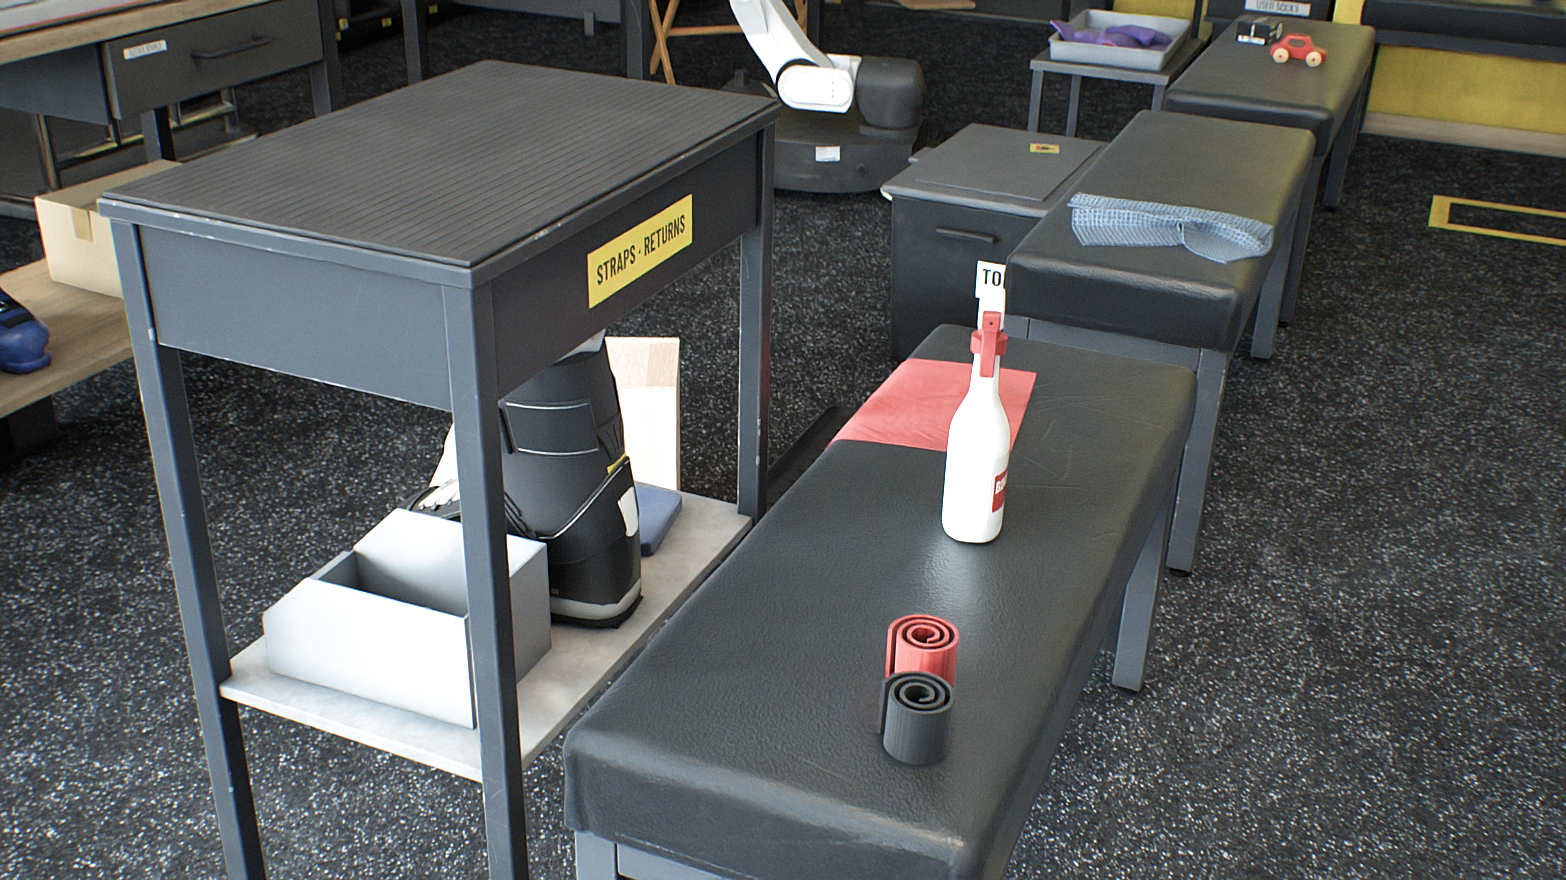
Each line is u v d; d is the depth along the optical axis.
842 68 4.034
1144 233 2.365
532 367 1.274
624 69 5.308
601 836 1.249
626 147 1.429
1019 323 2.332
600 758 1.212
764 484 1.809
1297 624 2.292
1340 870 1.814
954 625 1.368
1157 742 2.025
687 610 1.385
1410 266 3.751
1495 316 3.461
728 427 2.843
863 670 1.301
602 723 1.232
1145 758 1.994
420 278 1.160
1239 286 2.192
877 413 1.763
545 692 1.491
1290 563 2.452
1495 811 1.918
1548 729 2.074
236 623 2.219
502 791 1.370
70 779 1.900
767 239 1.665
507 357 1.234
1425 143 4.794
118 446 2.708
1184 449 2.325
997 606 1.398
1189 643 2.238
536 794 1.898
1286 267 3.072
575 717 2.040
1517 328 3.399
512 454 1.512
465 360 1.182
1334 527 2.562
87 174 3.174
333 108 2.885
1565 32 4.225
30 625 2.200
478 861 1.788
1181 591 2.367
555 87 1.628
